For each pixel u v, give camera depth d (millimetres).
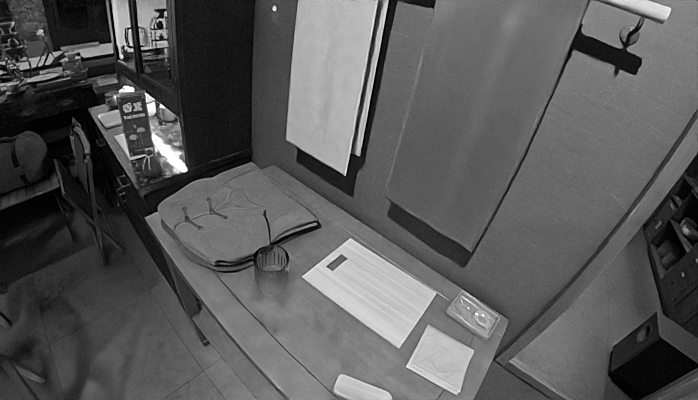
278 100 1017
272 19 875
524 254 651
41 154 1265
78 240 1577
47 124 1812
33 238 1491
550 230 588
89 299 1297
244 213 790
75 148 1426
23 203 1523
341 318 677
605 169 467
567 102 471
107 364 1076
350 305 704
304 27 676
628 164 434
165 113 1313
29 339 1032
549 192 561
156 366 1138
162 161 1065
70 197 1207
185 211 736
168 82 1123
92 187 1247
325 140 792
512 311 728
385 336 649
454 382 572
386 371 585
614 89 406
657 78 351
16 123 1299
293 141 891
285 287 721
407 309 718
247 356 573
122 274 1473
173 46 791
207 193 821
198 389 1108
